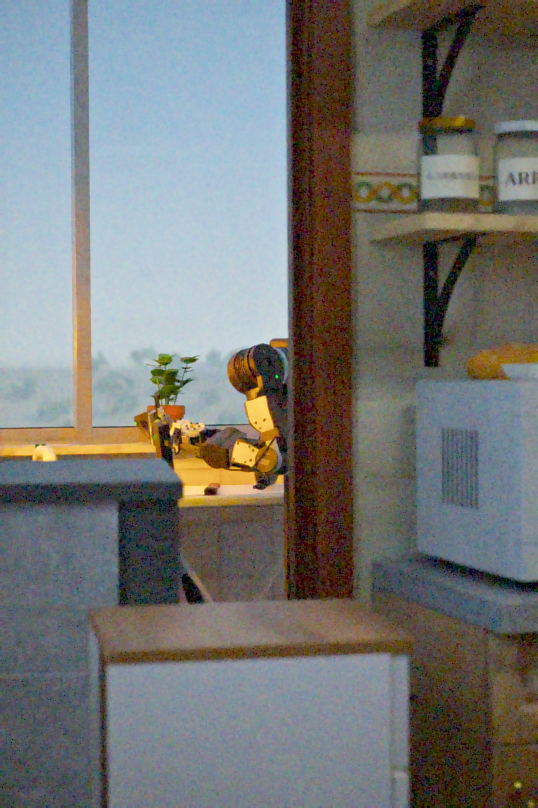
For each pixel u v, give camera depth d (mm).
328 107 2272
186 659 1613
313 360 2278
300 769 1638
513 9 2187
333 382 2282
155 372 4114
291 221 2312
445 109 2341
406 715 1663
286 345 3578
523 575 1965
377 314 2315
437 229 2107
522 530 1964
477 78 2356
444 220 2104
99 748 1882
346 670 1645
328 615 1819
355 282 2304
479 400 2082
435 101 2296
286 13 2321
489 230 2128
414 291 2331
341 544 2291
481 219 2121
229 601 4231
